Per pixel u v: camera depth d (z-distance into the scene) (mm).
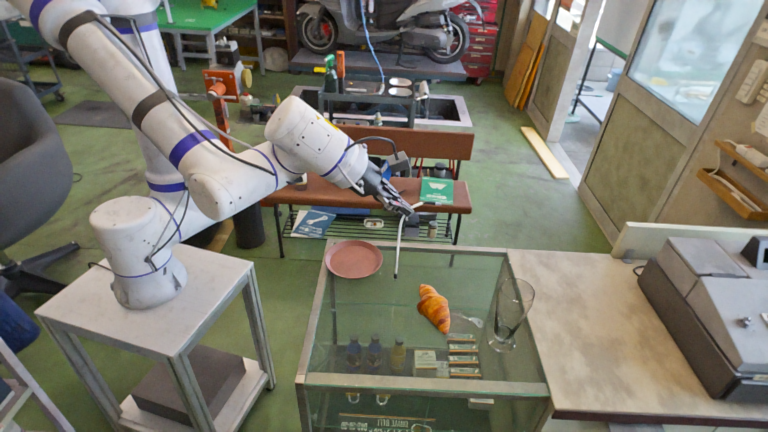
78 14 788
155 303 1203
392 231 2520
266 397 1769
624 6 3659
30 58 3703
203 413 1300
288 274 2370
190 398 1205
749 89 1733
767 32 1633
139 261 1130
